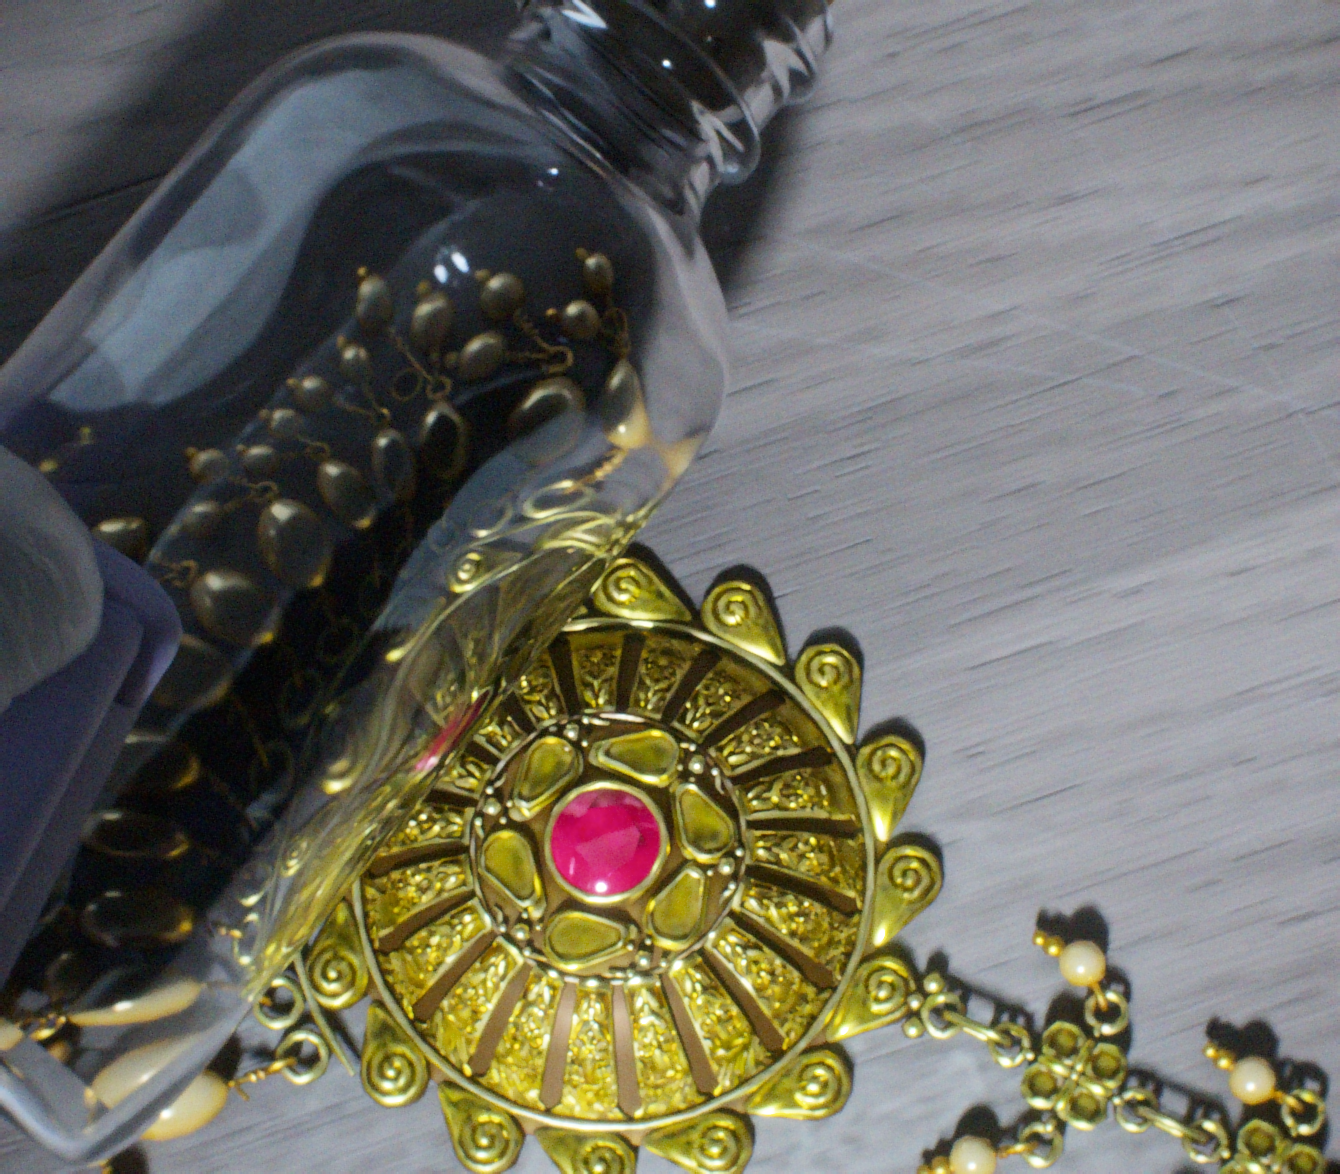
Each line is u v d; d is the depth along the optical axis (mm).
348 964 278
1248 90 296
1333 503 286
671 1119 274
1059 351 291
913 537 287
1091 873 279
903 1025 275
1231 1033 276
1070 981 275
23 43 302
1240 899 278
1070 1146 274
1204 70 297
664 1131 274
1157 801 281
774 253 294
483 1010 273
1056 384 290
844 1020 275
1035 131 296
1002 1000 277
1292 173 294
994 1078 276
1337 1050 275
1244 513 287
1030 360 291
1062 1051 274
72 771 67
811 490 289
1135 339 291
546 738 274
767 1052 274
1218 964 277
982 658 284
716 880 272
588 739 275
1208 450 288
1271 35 297
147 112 300
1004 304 292
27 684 68
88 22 302
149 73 301
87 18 302
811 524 288
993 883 280
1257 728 282
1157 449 288
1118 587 285
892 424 290
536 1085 274
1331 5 298
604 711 275
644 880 270
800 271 294
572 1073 272
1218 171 294
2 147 299
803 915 273
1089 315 291
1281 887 279
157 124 299
